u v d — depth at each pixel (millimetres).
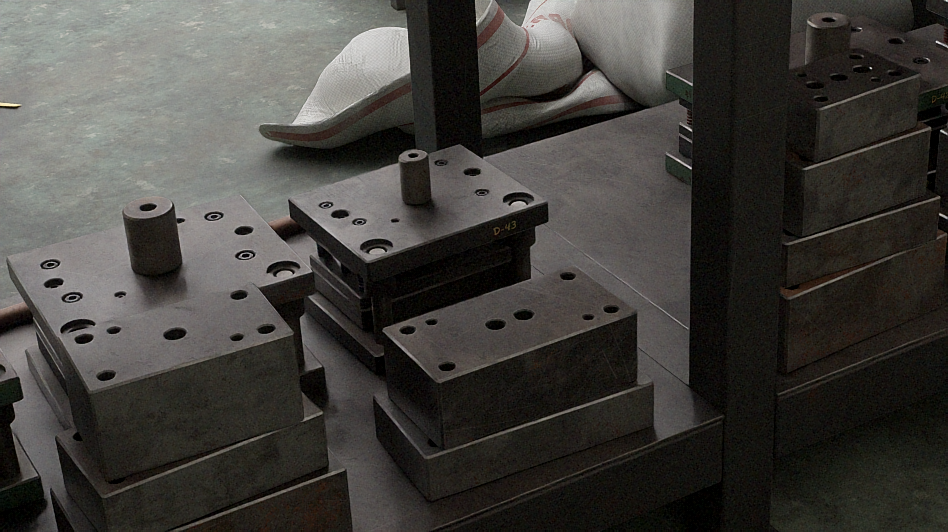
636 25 2020
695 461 1318
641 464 1289
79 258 1363
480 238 1384
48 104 2284
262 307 1144
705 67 1205
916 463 1497
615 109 2118
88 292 1315
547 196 1647
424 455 1220
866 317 1384
